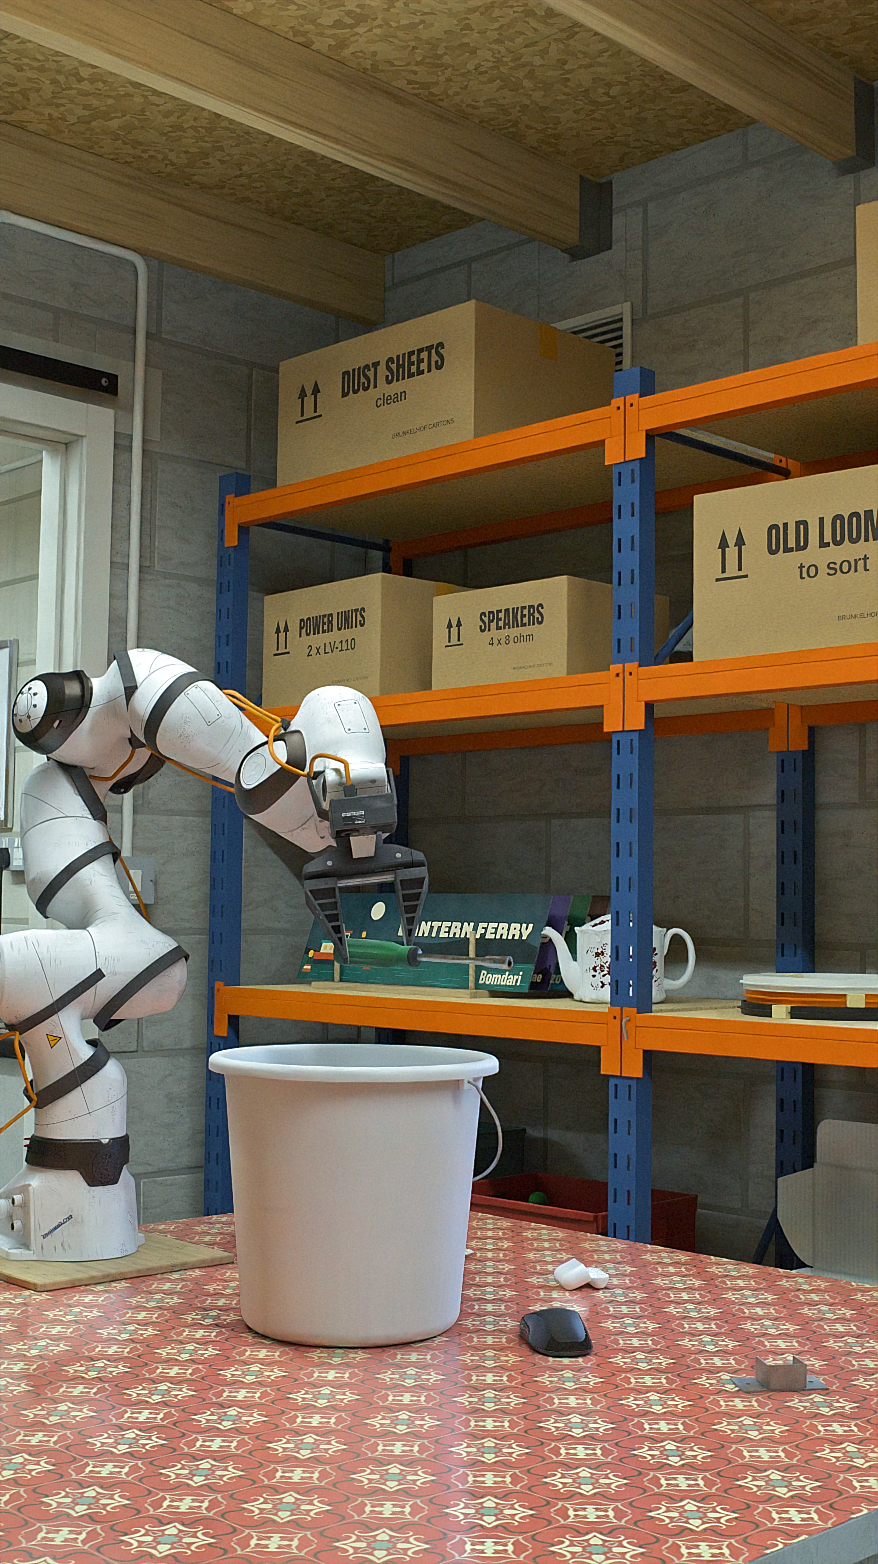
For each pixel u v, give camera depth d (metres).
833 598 2.409
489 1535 1.212
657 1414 1.511
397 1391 1.575
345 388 3.108
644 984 2.568
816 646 2.423
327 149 2.859
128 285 3.320
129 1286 1.991
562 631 2.781
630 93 2.958
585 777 3.259
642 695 2.575
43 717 2.185
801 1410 1.526
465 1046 3.435
